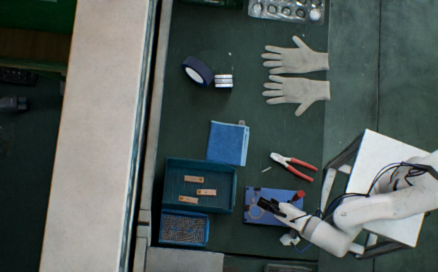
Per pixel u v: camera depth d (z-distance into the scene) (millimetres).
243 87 2533
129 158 1171
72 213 1139
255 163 2470
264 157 2478
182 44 2549
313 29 2613
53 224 1132
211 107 2503
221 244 2390
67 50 1855
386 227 2596
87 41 1212
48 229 1129
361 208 2011
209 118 2493
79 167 1158
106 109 1186
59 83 2450
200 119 2489
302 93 2544
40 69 1847
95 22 1221
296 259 2408
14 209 2332
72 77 1194
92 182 1154
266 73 2554
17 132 2395
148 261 1960
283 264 2394
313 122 2526
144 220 1766
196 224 2380
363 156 2654
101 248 1130
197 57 2543
